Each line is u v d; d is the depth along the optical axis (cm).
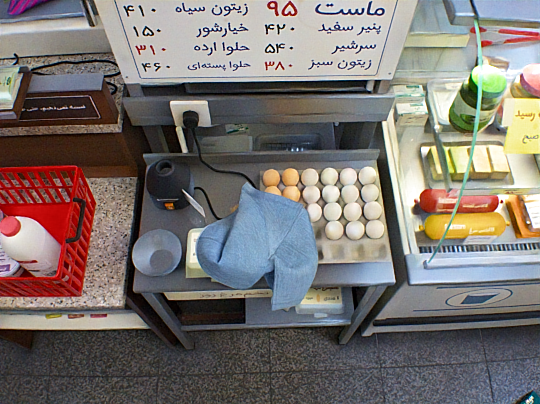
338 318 148.2
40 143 117.4
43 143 117.4
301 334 176.9
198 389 167.1
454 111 98.5
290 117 113.5
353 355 173.8
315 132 180.8
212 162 121.5
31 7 111.8
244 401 165.6
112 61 118.5
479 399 167.0
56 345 172.6
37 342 172.8
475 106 93.4
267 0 84.3
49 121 107.9
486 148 130.0
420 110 132.4
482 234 116.5
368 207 110.8
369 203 111.3
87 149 120.7
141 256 107.6
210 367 170.6
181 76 100.6
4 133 110.8
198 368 170.4
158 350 173.0
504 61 138.8
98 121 108.8
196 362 171.3
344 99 108.4
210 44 93.0
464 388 168.8
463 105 95.0
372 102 109.8
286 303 106.5
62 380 166.8
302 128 189.6
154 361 171.1
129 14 85.6
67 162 125.6
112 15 85.6
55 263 104.3
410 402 166.4
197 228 113.4
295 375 170.1
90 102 102.8
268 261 103.5
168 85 114.2
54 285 100.8
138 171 127.7
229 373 170.0
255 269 101.5
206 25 88.7
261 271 102.6
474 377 170.7
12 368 167.7
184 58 96.0
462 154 127.3
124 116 115.8
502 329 179.2
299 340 175.8
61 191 124.1
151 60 96.1
